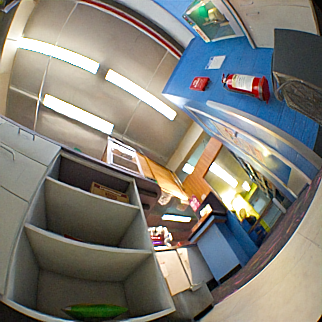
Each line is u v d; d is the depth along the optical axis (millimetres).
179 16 1430
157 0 1207
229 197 4813
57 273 452
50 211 571
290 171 620
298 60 86
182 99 1730
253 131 814
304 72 82
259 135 766
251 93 631
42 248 326
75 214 639
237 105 840
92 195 623
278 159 727
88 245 396
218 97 1051
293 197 877
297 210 410
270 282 143
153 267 498
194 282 1411
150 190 1145
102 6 1394
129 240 768
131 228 792
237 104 841
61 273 459
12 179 299
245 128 915
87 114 3193
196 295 399
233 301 254
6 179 270
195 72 1504
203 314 338
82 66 2448
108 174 939
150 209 1268
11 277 99
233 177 4168
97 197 635
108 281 629
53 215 590
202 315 330
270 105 563
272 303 64
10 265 118
